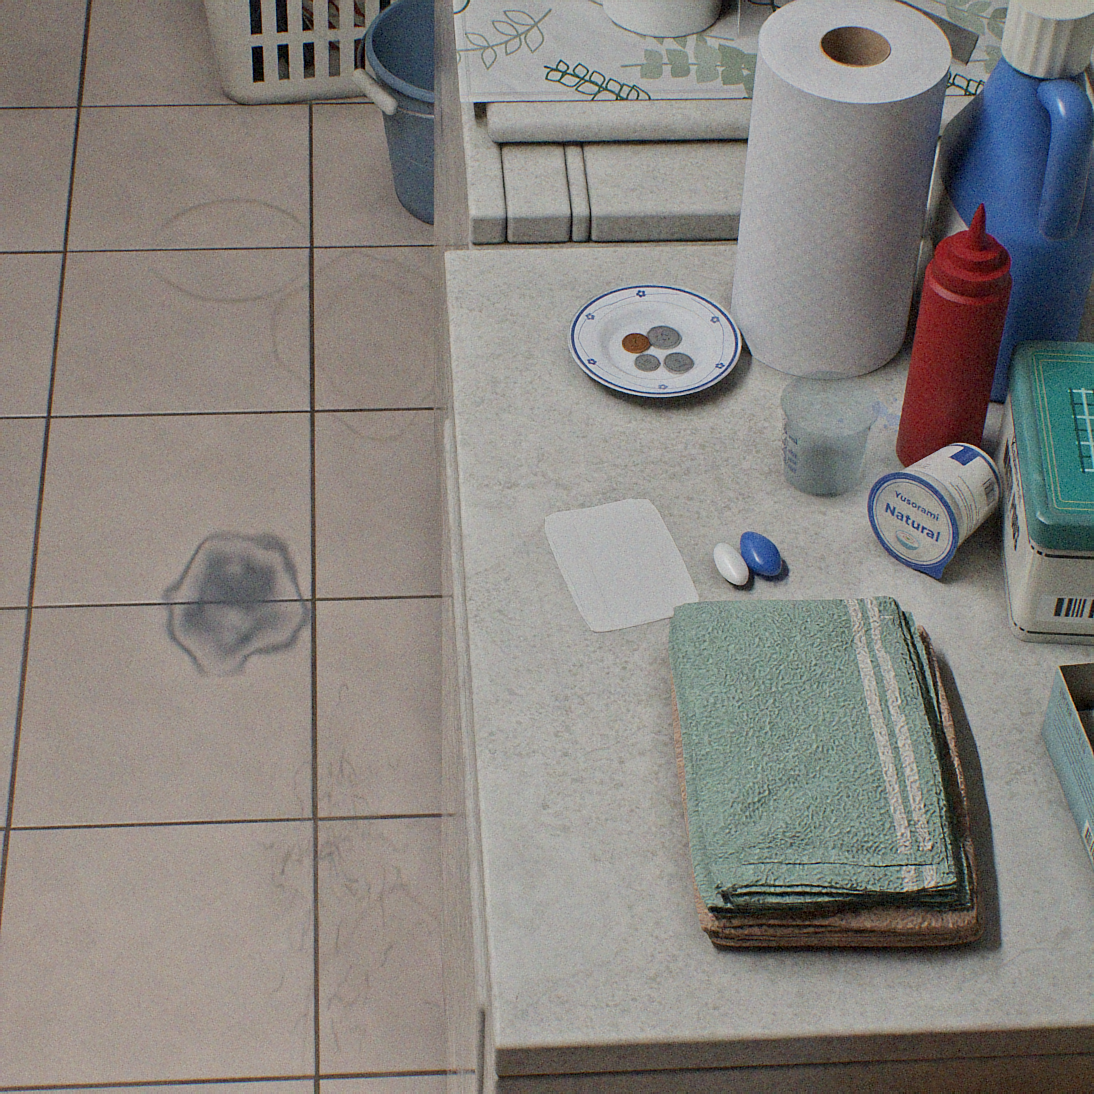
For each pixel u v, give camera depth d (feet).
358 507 9.935
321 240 11.067
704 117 6.537
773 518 5.641
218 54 11.542
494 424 5.826
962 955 4.840
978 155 5.659
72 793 8.911
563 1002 4.739
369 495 9.983
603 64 6.674
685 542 5.582
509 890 4.914
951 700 5.285
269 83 11.636
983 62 6.732
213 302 10.758
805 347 5.908
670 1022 4.715
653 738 5.190
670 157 6.543
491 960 4.803
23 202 11.187
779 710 5.006
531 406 5.872
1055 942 4.867
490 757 5.142
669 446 5.793
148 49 12.013
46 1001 8.309
